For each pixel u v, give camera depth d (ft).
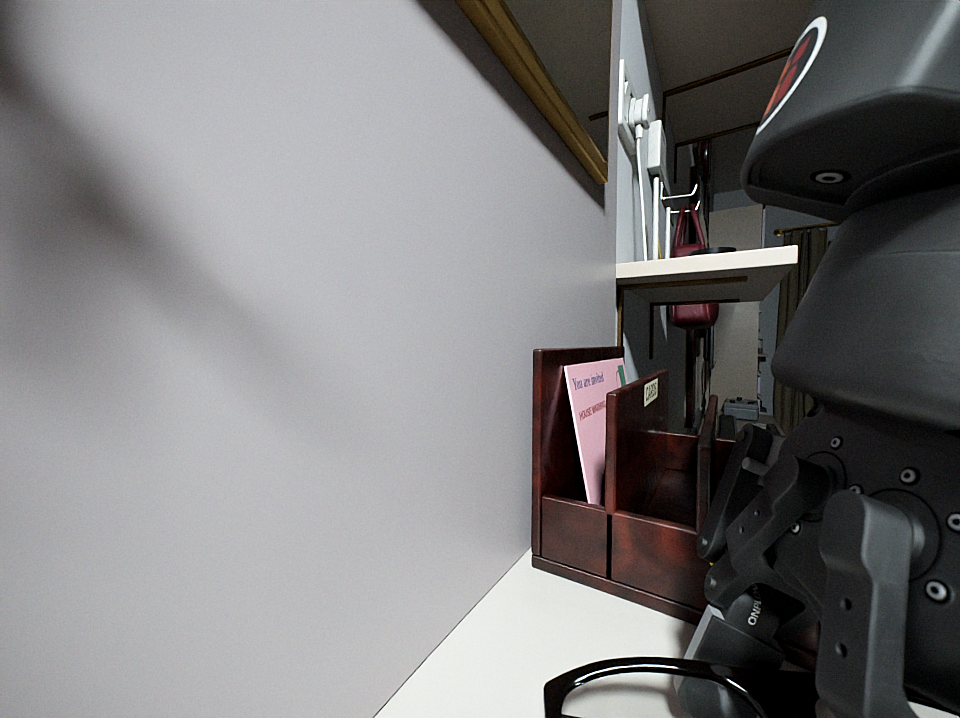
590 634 0.661
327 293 0.441
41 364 0.263
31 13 0.262
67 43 0.274
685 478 1.332
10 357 0.253
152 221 0.307
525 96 0.859
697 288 1.995
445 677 0.577
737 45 2.578
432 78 0.589
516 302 0.842
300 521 0.419
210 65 0.341
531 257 0.902
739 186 14.264
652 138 2.491
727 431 6.862
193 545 0.336
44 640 0.271
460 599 0.681
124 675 0.305
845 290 0.311
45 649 0.272
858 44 0.268
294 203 0.405
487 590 0.761
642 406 0.979
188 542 0.332
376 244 0.502
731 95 3.068
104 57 0.288
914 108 0.248
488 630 0.668
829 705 0.285
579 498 1.065
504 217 0.789
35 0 0.264
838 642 0.287
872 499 0.300
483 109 0.713
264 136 0.378
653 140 2.488
